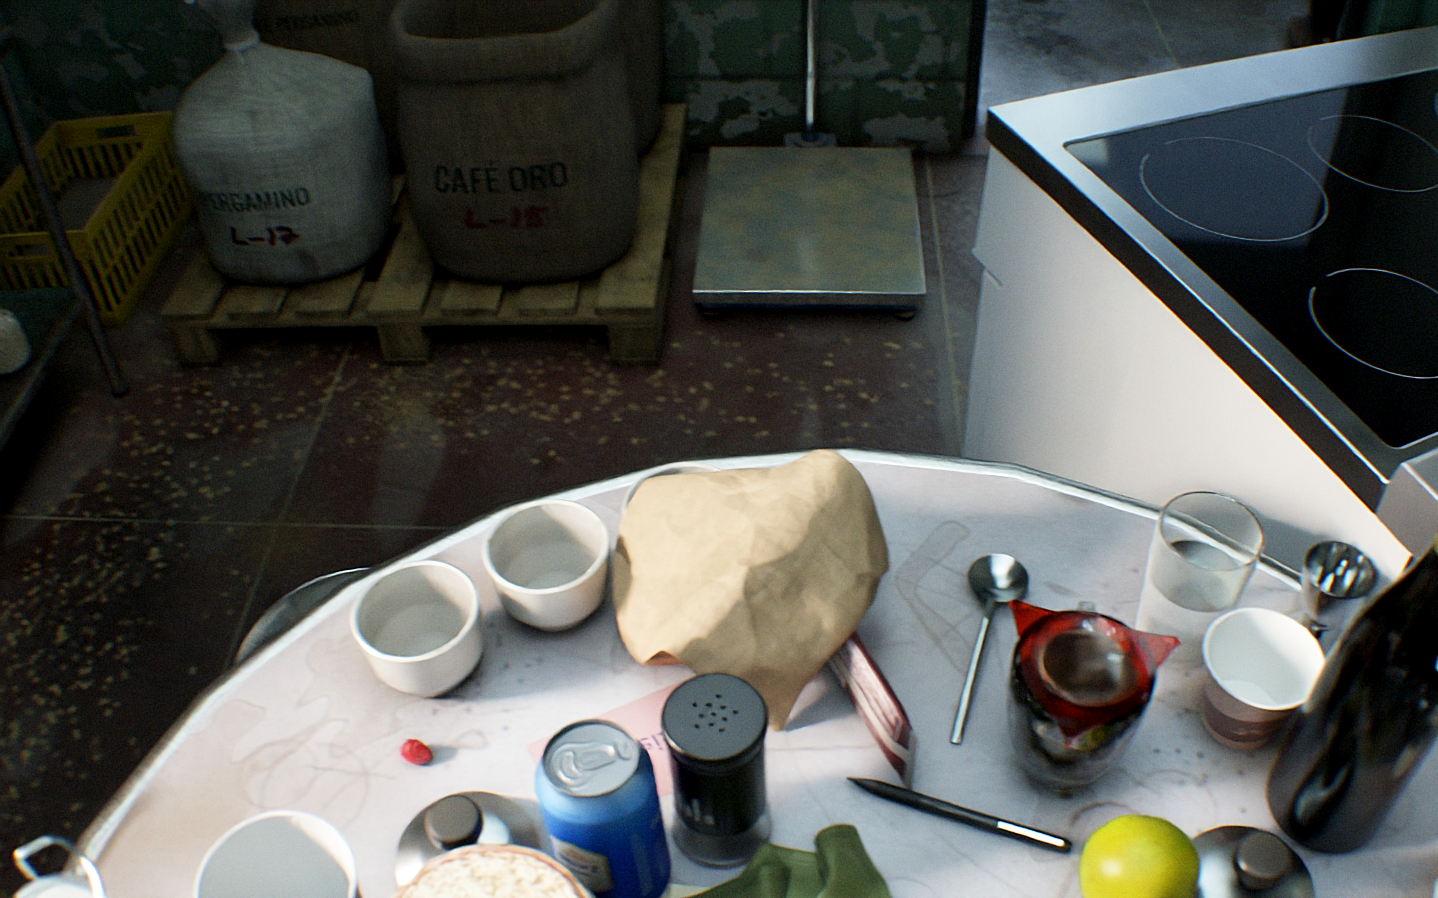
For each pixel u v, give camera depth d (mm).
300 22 2487
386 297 2468
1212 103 1383
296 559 2182
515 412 2430
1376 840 751
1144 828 699
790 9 2802
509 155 2238
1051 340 1403
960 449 2316
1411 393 1032
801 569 808
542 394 2464
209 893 642
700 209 2896
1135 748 814
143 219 2762
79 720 1942
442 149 2250
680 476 889
